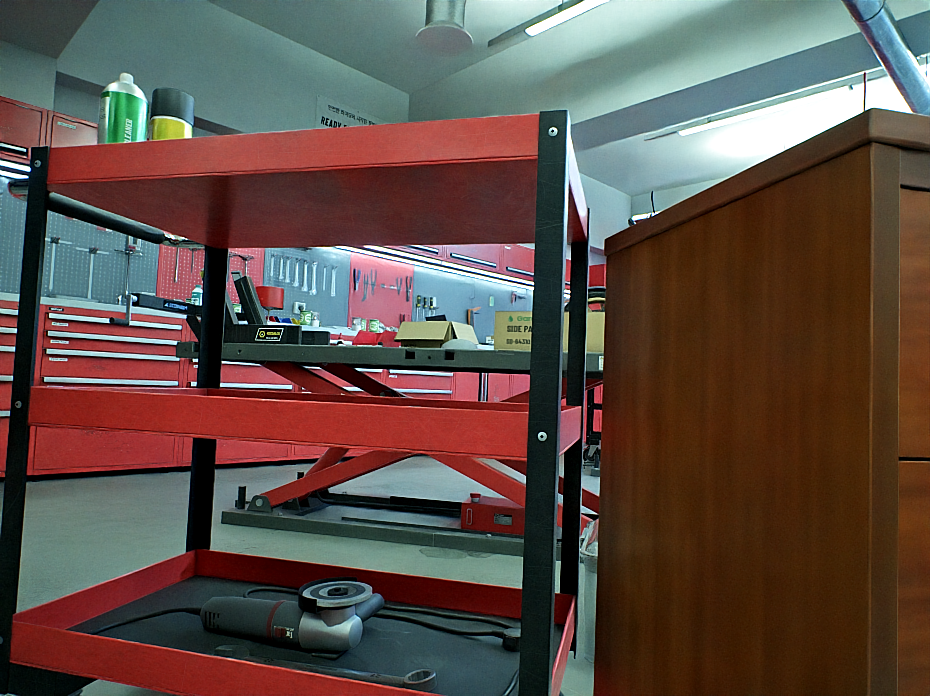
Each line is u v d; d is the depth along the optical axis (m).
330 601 0.873
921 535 0.390
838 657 0.394
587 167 7.074
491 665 0.898
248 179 0.830
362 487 3.554
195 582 1.203
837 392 0.406
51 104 3.575
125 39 3.869
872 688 0.373
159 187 0.882
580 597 1.821
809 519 0.423
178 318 3.800
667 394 0.604
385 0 4.138
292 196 0.899
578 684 1.282
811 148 0.435
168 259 4.198
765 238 0.480
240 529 2.461
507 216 0.957
